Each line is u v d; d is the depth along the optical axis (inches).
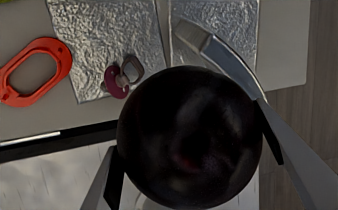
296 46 17.67
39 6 14.13
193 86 4.72
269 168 61.18
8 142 18.79
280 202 64.89
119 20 15.08
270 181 62.36
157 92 4.81
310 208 3.55
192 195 4.78
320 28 53.24
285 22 17.02
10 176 23.96
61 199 25.59
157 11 15.34
